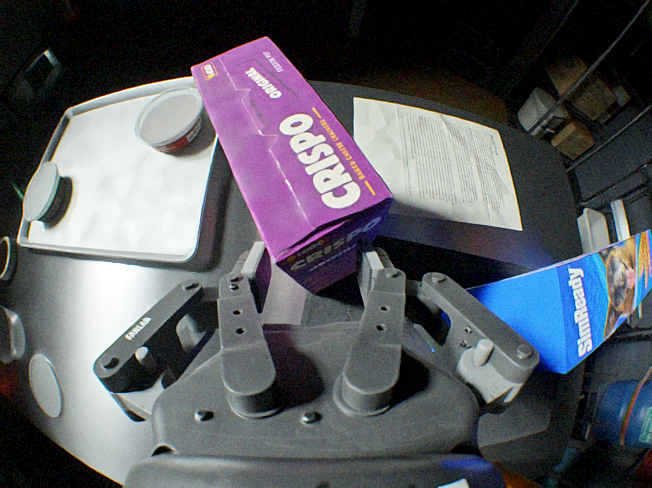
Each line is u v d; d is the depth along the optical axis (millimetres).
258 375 52
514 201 381
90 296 290
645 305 698
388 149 384
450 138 403
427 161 384
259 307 119
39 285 279
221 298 92
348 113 398
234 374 52
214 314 101
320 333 77
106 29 992
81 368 257
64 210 317
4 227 293
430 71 1061
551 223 380
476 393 57
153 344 71
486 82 1364
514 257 354
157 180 342
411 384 57
